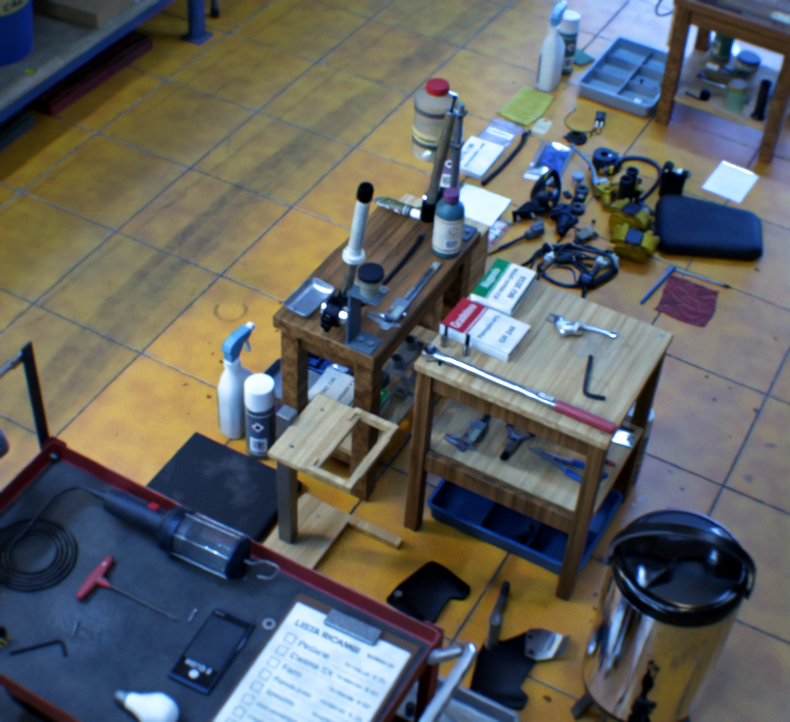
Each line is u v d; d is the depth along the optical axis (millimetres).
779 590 2729
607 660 2313
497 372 2467
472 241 2807
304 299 2642
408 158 3769
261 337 3201
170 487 2807
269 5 4373
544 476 2608
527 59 4207
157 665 1990
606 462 2632
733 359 3239
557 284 3397
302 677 1986
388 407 2875
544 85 4056
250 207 3566
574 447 2412
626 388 2455
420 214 2792
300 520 2779
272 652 2015
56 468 2262
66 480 2244
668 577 2166
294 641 2033
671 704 2321
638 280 3436
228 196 3597
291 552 2717
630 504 2883
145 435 2950
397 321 2611
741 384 3179
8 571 2094
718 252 3496
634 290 3406
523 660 2565
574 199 3637
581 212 3615
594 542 2740
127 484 2223
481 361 2486
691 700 2343
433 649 2012
